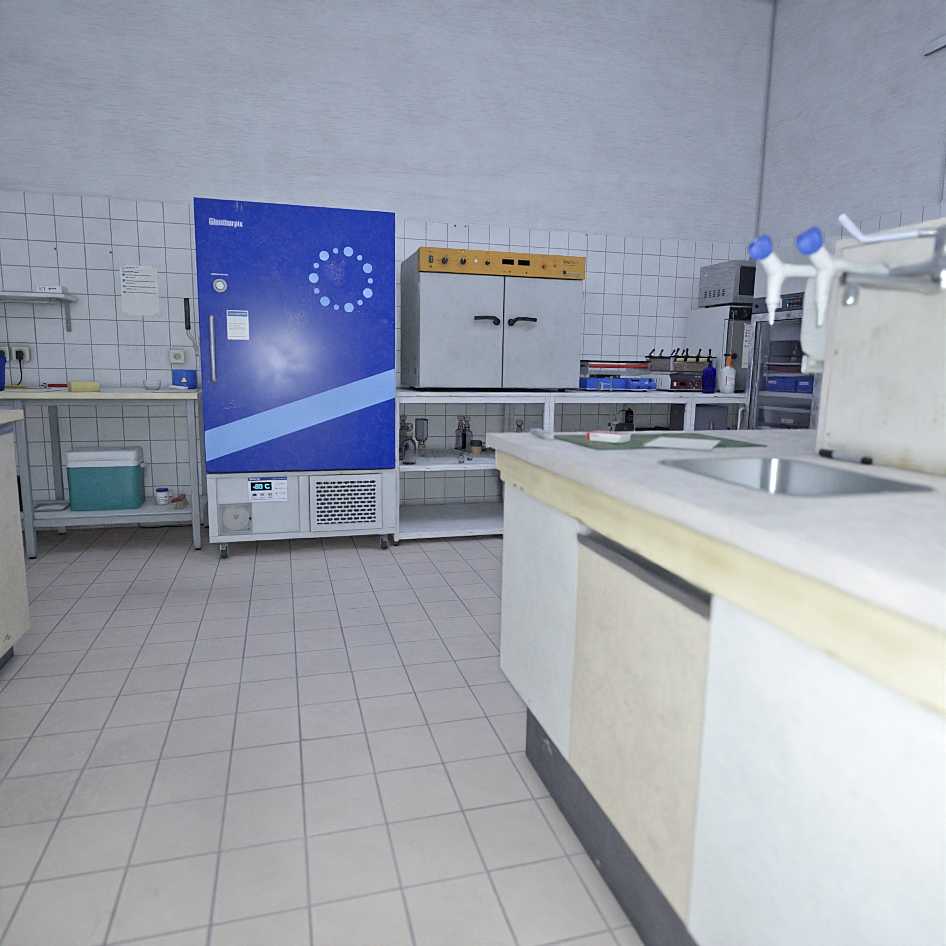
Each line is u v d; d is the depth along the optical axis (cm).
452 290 397.7
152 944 126.5
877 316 133.6
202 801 167.8
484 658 252.2
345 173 441.5
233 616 289.3
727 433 193.3
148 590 319.9
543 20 460.4
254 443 363.6
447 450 472.7
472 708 215.5
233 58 413.7
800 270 131.9
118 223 410.2
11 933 128.3
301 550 391.9
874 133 423.9
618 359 514.1
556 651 150.2
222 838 155.0
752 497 98.1
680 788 103.7
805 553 71.9
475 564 370.2
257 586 328.2
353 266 363.2
